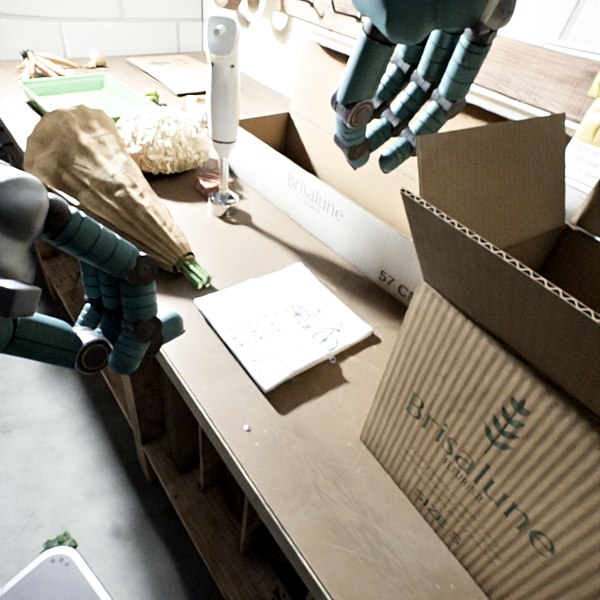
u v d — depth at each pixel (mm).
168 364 559
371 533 424
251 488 452
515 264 212
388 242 666
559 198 437
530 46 801
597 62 735
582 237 445
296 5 1220
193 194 869
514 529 343
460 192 355
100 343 395
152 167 853
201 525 1050
